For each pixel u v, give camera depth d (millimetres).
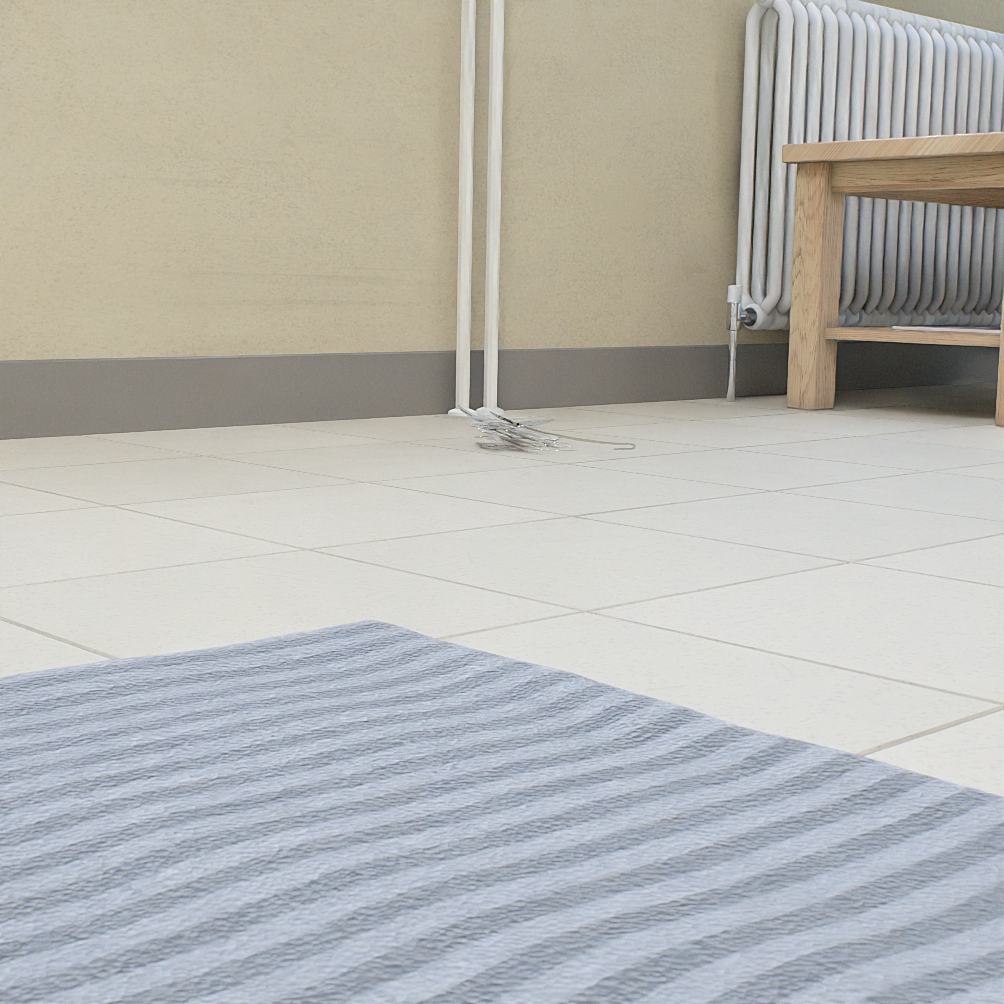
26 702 767
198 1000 458
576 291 2722
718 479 1758
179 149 2163
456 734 731
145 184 2133
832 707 816
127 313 2136
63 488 1584
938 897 548
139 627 969
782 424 2469
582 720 756
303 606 1040
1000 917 531
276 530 1348
